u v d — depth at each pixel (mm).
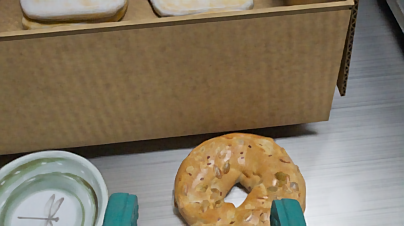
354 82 416
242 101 340
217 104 339
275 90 335
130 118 341
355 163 365
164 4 457
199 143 381
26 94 315
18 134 341
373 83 415
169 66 310
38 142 349
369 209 341
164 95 328
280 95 339
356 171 360
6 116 327
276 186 323
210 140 349
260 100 341
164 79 318
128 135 353
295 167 335
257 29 296
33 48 290
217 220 312
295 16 292
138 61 305
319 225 334
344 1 298
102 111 333
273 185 326
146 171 366
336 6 296
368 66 427
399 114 393
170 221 340
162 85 321
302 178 335
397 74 420
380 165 363
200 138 384
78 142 353
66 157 350
